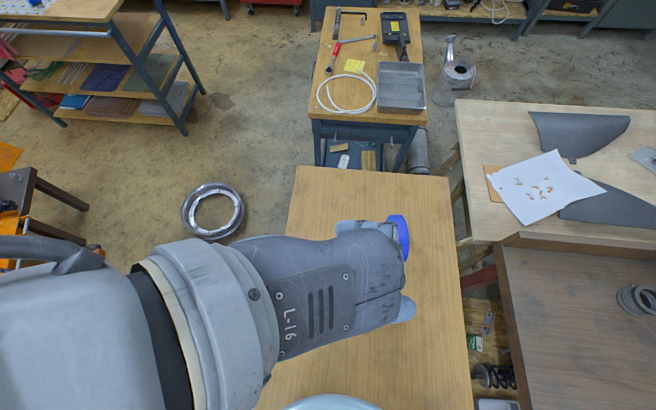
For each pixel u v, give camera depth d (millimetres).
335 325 111
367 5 2252
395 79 975
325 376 585
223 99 2174
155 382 59
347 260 113
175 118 1842
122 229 1697
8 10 1290
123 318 55
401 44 1001
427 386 572
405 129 1001
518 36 2350
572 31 2425
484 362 1158
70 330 51
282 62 2351
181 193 1800
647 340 581
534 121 949
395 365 591
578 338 586
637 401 535
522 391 566
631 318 600
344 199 773
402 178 798
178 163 1909
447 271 676
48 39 1583
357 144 1749
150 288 73
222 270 78
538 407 535
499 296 1461
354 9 1216
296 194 785
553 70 2213
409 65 998
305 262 105
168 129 2050
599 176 885
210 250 83
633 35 2377
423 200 765
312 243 114
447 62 1917
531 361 570
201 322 68
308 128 2016
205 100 2174
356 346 609
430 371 584
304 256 107
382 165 1641
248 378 72
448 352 599
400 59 1035
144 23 1629
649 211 779
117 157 1947
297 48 2429
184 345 65
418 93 928
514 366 596
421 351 601
